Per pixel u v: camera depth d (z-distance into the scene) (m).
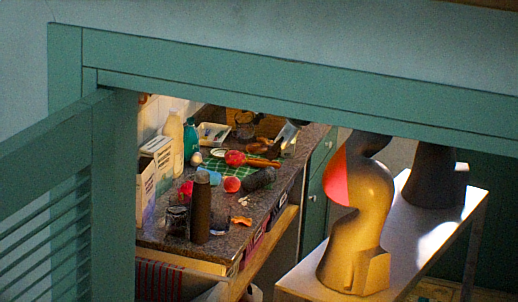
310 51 1.552
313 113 1.572
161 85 1.642
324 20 1.527
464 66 1.480
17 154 1.439
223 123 4.818
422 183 4.076
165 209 3.963
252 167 4.370
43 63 1.716
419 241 3.813
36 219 1.834
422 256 3.706
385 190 3.342
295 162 4.445
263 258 4.286
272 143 4.627
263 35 1.568
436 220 3.982
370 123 1.546
